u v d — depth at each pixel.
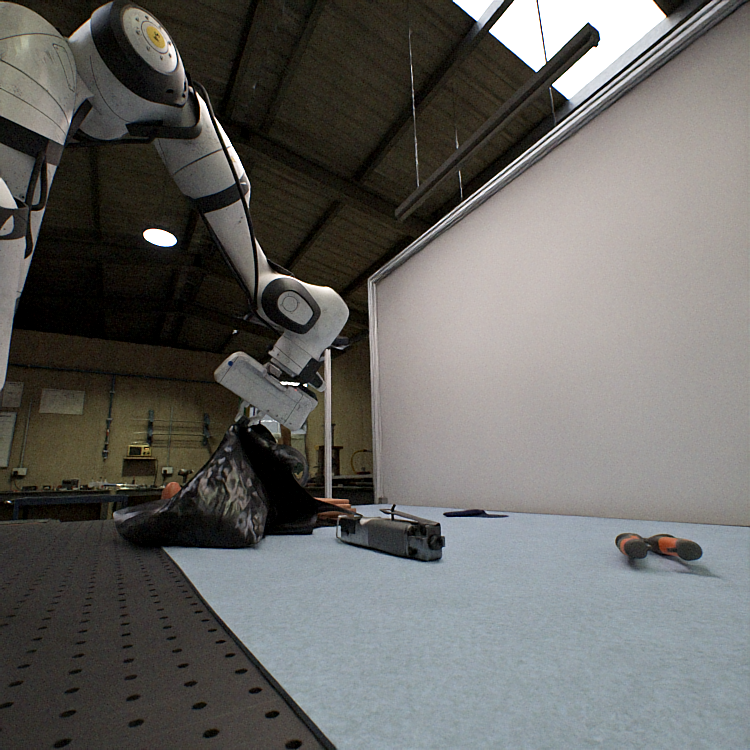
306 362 0.820
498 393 1.243
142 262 5.833
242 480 0.687
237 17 3.259
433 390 1.502
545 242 1.151
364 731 0.160
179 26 3.235
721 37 0.838
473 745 0.150
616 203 0.990
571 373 1.048
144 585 0.417
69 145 0.556
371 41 3.382
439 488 1.426
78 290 7.216
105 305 7.251
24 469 4.707
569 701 0.177
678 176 0.881
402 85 3.705
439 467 1.436
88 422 5.133
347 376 3.803
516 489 1.156
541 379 1.121
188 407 5.748
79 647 0.260
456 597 0.335
